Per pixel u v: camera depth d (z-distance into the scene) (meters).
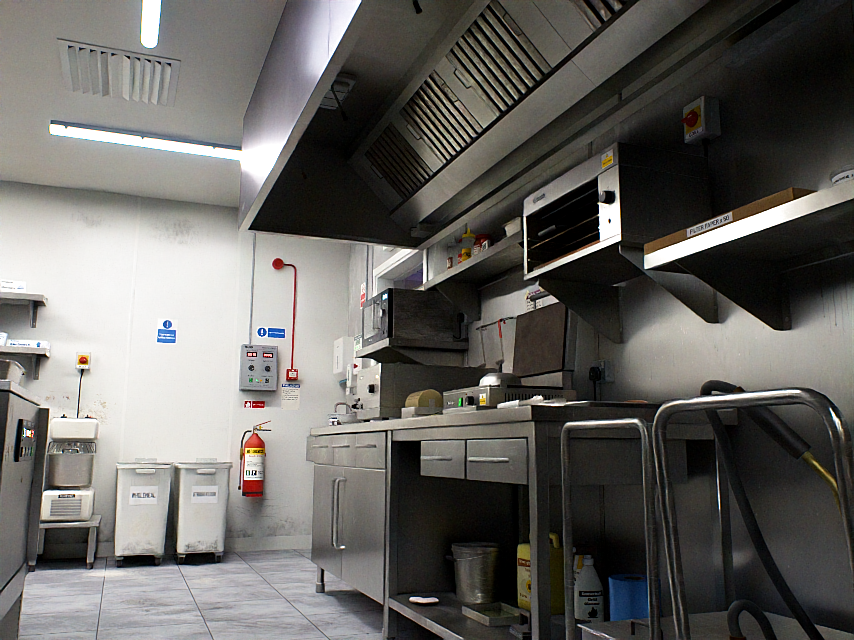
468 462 2.447
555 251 2.870
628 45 2.690
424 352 4.183
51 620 3.515
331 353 6.456
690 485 2.489
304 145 4.747
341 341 6.201
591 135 3.112
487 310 3.998
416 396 3.223
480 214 4.163
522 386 2.844
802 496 2.078
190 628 3.375
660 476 1.369
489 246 3.489
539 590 1.998
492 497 3.374
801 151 2.162
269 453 6.138
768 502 2.186
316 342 6.424
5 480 1.991
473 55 3.321
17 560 2.363
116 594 4.148
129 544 5.069
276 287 6.375
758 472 2.227
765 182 2.279
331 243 6.612
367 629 3.377
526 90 3.238
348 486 3.711
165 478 5.203
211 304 6.160
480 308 4.073
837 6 2.079
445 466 2.618
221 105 4.472
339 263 6.609
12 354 5.584
